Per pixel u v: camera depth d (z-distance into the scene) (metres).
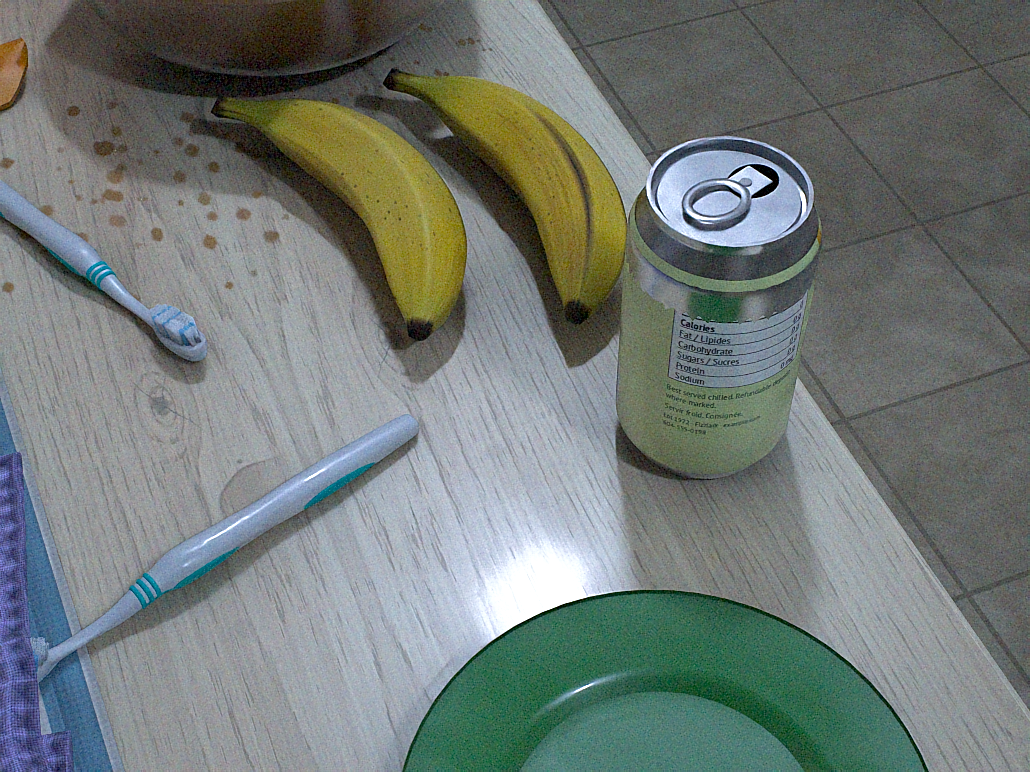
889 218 1.765
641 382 0.545
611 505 0.569
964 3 2.047
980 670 0.521
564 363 0.617
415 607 0.540
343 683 0.520
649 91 1.926
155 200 0.685
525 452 0.587
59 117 0.725
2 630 0.529
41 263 0.659
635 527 0.563
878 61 1.964
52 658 0.518
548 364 0.617
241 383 0.611
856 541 0.558
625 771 0.492
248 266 0.656
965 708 0.512
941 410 1.570
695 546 0.557
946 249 1.730
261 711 0.513
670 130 1.874
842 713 0.497
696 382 0.527
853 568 0.550
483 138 0.669
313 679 0.521
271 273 0.653
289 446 0.590
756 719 0.503
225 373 0.615
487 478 0.578
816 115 1.891
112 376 0.615
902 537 0.559
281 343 0.626
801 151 1.846
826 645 0.510
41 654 0.510
